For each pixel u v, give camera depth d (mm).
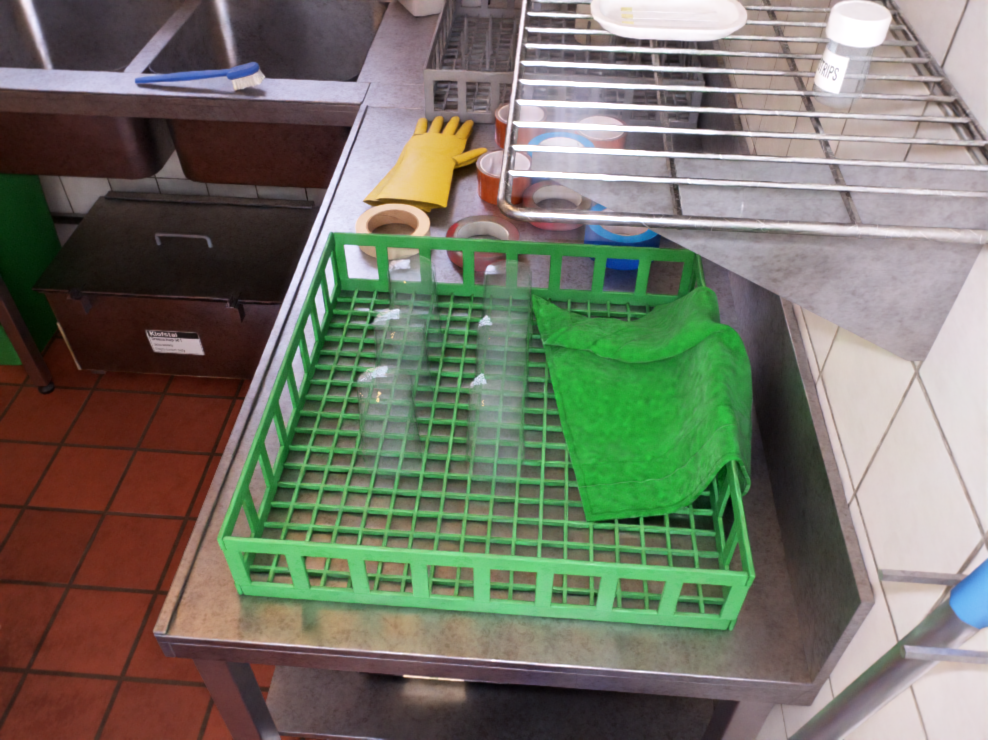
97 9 2045
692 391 981
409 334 1141
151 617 1824
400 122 1562
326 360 1104
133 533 1979
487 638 824
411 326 1153
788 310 950
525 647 817
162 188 2554
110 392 2308
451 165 1417
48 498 2050
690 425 948
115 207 2368
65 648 1772
